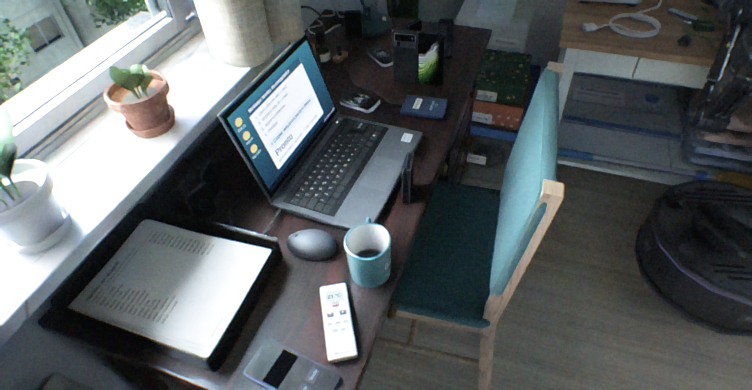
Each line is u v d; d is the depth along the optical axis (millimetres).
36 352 892
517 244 900
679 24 1566
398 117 1229
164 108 884
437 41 1224
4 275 684
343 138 1149
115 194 793
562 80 1650
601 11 1655
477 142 2198
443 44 1226
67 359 965
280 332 817
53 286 691
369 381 1493
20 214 648
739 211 1437
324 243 909
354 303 851
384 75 1372
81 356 999
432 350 1341
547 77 1037
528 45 2166
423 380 1487
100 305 841
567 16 1639
